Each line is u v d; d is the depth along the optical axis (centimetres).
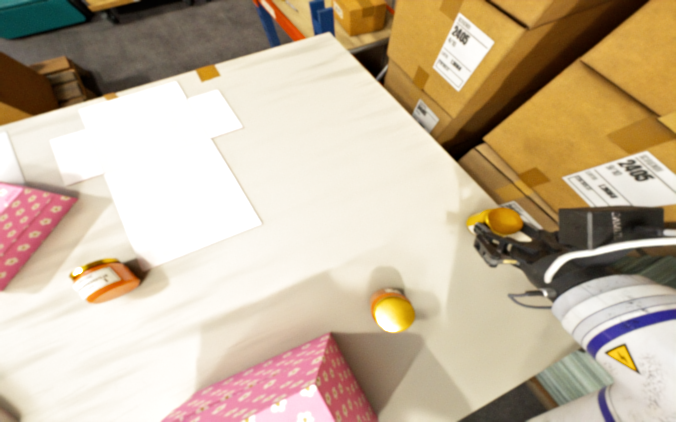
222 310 38.0
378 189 45.6
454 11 43.4
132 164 46.7
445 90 57.2
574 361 61.8
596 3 36.5
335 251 41.4
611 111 34.1
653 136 31.7
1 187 36.6
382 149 48.7
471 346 36.6
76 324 37.2
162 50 175.7
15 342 36.2
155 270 40.1
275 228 42.7
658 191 34.5
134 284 37.4
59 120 50.4
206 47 177.2
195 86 54.0
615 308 18.7
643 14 25.8
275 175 46.4
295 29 97.4
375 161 47.7
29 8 164.2
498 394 34.5
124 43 177.8
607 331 18.3
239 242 41.8
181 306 38.2
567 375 71.1
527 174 52.8
